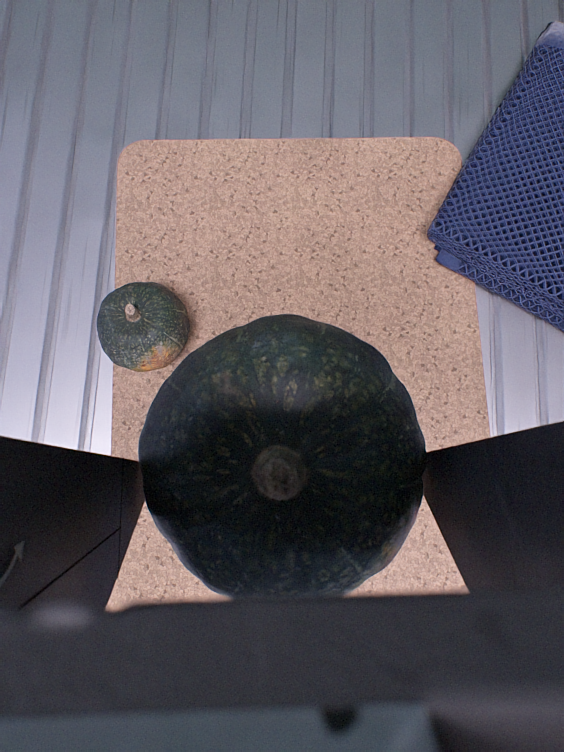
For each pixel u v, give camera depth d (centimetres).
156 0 46.4
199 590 37.5
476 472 9.1
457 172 44.1
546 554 6.8
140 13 46.1
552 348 41.9
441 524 11.1
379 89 45.6
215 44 45.8
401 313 41.7
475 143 45.0
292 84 45.6
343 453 10.0
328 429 10.0
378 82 45.7
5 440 6.2
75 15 45.9
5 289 41.3
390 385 11.0
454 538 10.4
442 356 41.2
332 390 10.0
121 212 42.4
